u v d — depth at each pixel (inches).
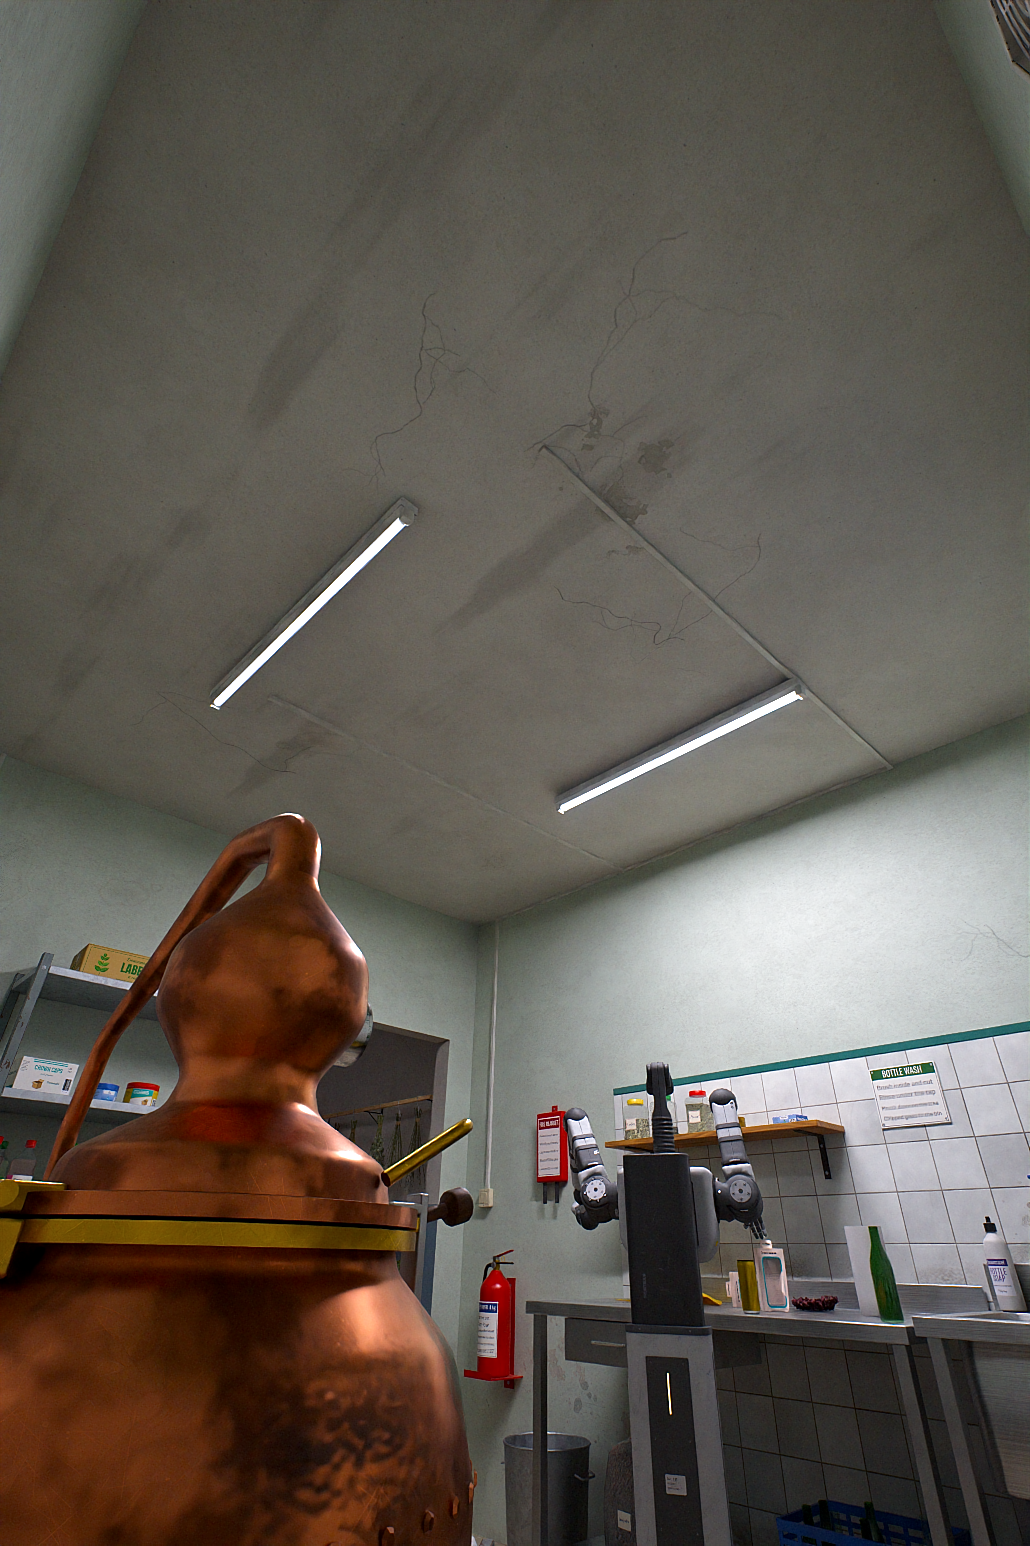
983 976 104.14
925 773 122.08
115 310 67.62
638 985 146.98
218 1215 17.13
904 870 118.14
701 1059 130.51
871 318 67.12
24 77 36.96
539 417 75.53
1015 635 100.37
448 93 54.64
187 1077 22.34
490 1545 17.39
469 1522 17.64
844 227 61.27
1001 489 81.61
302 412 75.51
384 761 128.45
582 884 169.08
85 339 69.82
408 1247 20.71
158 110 55.73
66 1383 14.26
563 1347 127.38
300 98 55.01
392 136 56.79
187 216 61.40
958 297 65.55
